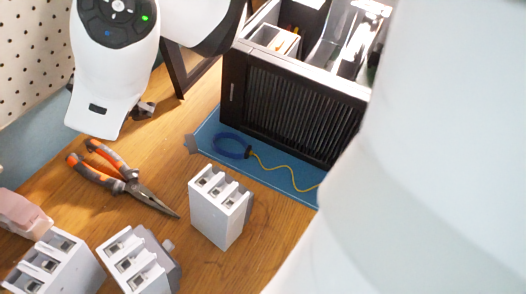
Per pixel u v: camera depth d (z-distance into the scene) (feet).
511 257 0.256
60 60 1.836
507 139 0.225
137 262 1.316
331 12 2.845
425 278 0.288
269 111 2.180
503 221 0.248
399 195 0.315
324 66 2.710
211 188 1.565
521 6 0.194
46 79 1.805
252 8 3.131
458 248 0.276
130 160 2.109
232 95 2.130
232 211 1.498
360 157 0.382
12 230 1.655
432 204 0.290
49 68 1.793
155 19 1.045
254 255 1.818
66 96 2.085
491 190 0.246
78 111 1.350
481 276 0.268
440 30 0.248
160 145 2.207
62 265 1.279
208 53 1.374
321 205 0.409
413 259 0.295
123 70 1.120
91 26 0.978
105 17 0.989
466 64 0.233
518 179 0.229
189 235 1.848
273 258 1.820
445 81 0.252
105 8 0.985
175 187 2.024
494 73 0.218
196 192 1.559
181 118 2.374
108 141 2.181
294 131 2.198
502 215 0.247
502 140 0.228
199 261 1.766
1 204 1.615
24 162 2.003
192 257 1.775
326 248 0.445
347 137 1.932
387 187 0.327
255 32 2.120
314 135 2.138
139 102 1.775
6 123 1.698
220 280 1.718
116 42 1.005
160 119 2.347
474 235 0.269
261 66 1.863
